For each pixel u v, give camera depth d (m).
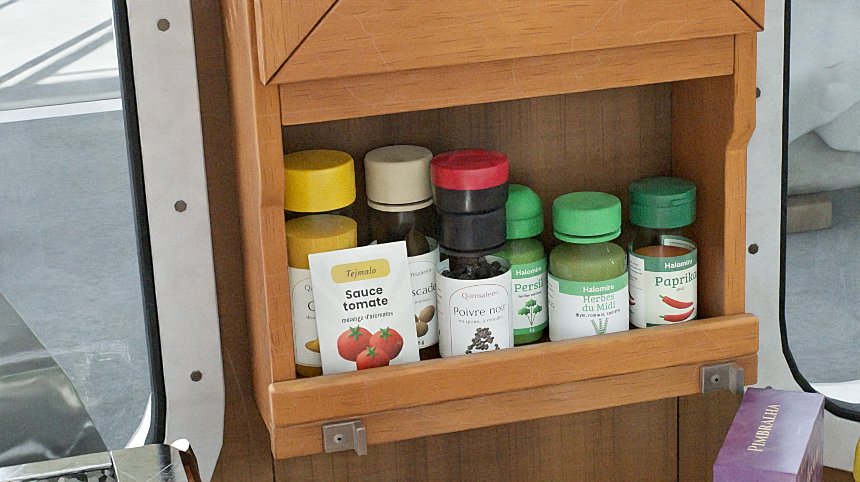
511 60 1.054
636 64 1.076
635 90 1.190
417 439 1.224
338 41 1.004
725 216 1.137
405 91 1.043
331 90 1.031
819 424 1.118
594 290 1.133
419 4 1.010
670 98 1.199
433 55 1.021
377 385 1.091
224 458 1.191
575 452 1.260
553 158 1.189
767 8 1.193
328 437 1.091
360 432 1.084
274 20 0.990
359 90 1.035
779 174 1.232
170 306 1.144
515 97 1.062
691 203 1.149
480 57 1.029
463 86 1.051
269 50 0.995
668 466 1.284
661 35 1.054
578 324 1.142
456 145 1.168
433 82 1.046
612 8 1.041
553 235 1.206
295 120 1.030
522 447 1.248
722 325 1.143
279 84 1.022
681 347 1.140
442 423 1.114
